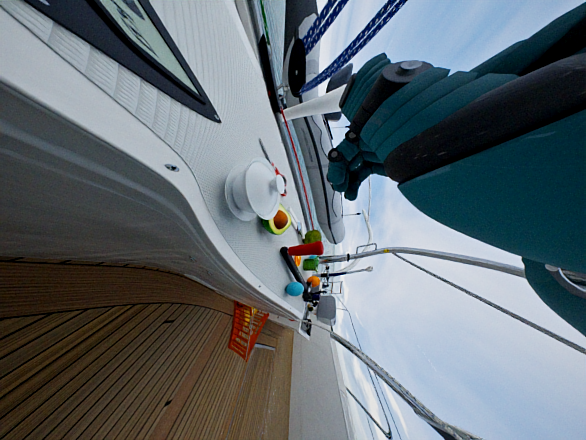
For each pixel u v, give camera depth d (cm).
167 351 62.0
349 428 181.3
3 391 44.9
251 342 85.6
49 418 49.1
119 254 33.8
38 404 47.7
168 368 63.7
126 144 8.6
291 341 207.0
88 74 8.7
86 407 52.3
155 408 63.9
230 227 18.4
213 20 18.9
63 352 47.6
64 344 47.4
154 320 56.8
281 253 34.5
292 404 187.8
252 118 24.3
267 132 33.3
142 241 23.3
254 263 22.9
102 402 54.0
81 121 8.0
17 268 43.2
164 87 10.8
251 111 23.8
